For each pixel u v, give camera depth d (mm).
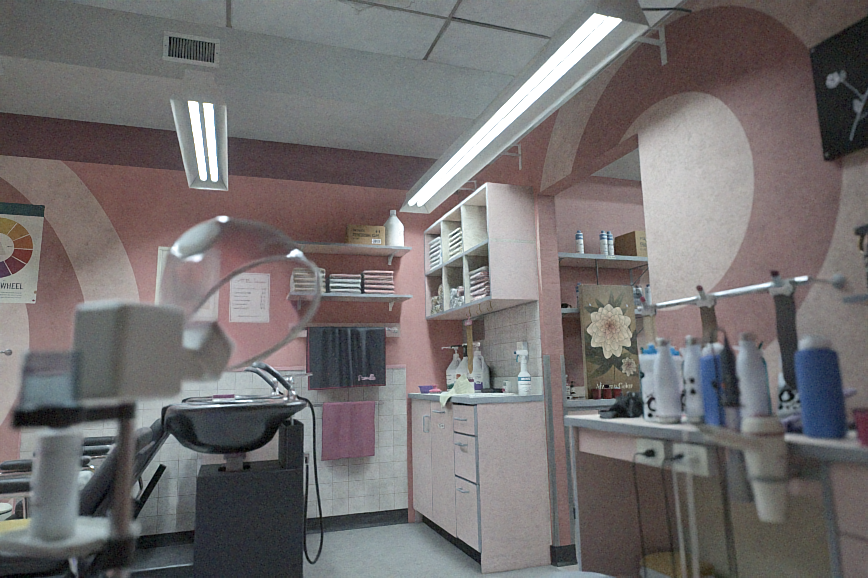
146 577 2959
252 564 2261
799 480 1295
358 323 4145
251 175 4070
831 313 1697
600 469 2132
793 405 1671
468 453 3148
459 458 3269
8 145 3599
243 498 2286
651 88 2467
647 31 3560
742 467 1346
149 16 3271
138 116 3717
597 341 4349
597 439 2012
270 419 2305
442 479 3520
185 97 2488
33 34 3058
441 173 3594
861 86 1609
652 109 2458
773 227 1889
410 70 3770
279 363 3940
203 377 1173
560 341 3288
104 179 3751
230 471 2360
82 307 1001
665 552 2122
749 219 1978
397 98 3709
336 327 3995
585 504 2090
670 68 2361
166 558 3134
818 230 1742
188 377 1119
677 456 1566
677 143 2312
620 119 2663
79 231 3658
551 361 3249
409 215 4422
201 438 2237
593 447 2033
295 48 3531
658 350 1782
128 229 3754
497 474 3082
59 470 1042
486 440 3090
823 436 1282
